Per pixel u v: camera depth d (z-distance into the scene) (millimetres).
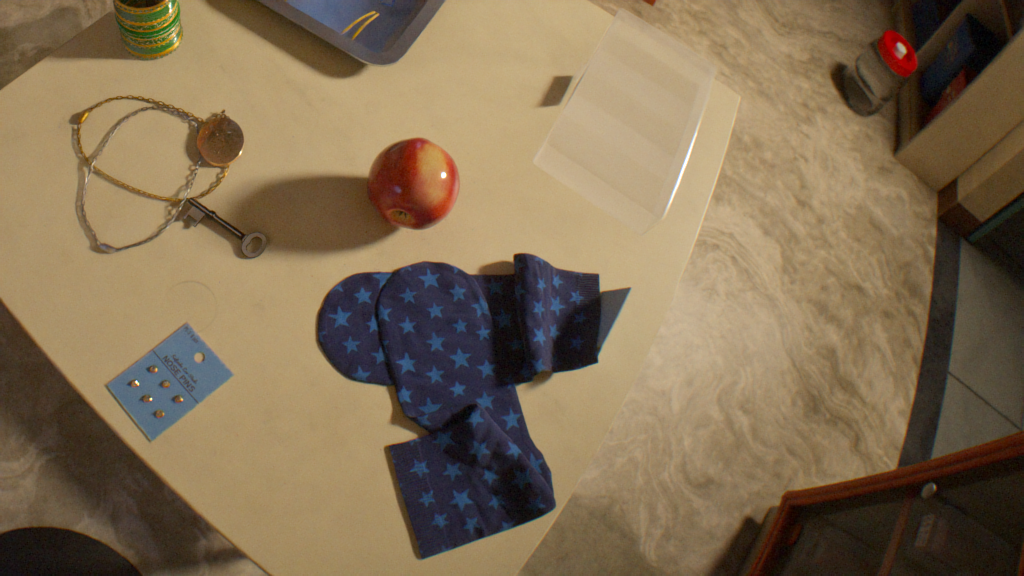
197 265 469
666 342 1001
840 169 1212
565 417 366
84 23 1644
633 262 446
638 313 414
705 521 717
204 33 635
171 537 826
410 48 617
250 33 634
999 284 812
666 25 1602
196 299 449
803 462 733
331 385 400
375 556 310
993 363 667
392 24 638
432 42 622
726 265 1095
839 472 682
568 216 482
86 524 835
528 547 301
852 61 1464
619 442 876
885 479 433
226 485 351
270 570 307
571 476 333
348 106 571
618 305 398
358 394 394
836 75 1432
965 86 969
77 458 921
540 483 323
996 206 840
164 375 407
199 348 421
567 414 367
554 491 327
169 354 418
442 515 325
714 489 759
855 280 990
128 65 607
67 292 451
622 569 694
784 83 1430
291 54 615
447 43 620
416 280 449
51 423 964
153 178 523
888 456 653
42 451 925
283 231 488
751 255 1099
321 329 429
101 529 831
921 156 1112
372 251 473
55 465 909
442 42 621
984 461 262
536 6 654
